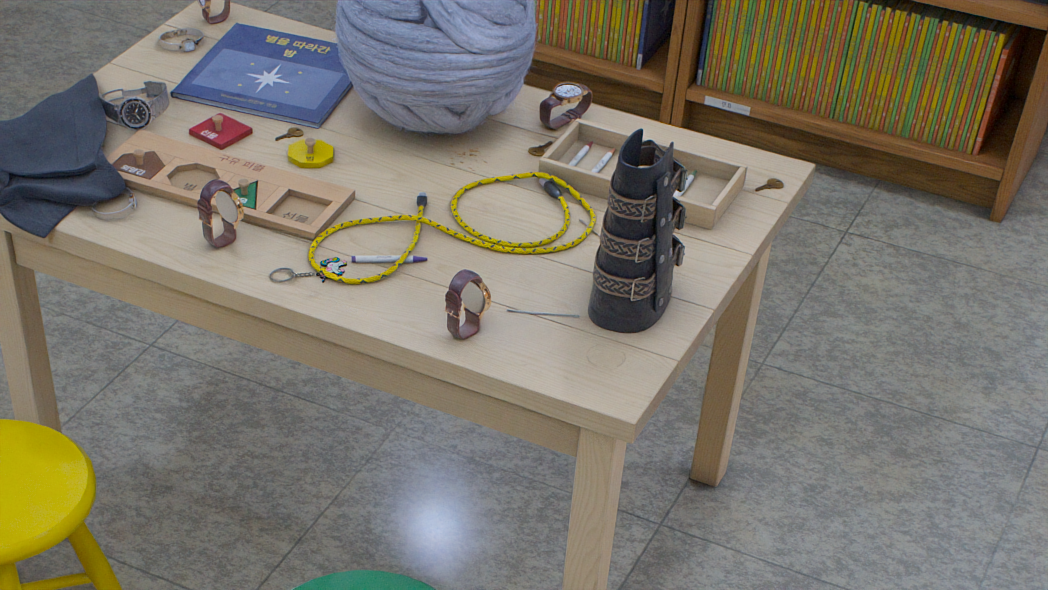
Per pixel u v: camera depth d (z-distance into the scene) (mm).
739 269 2063
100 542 2434
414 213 2127
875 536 2504
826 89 3143
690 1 3129
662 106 3286
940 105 3068
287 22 2475
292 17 3610
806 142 3241
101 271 2139
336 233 2088
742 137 3295
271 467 2566
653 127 2299
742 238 2112
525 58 2183
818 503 2552
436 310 1980
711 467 2547
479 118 2206
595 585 2073
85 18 3567
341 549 2442
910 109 3097
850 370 2793
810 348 2833
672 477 2584
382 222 2110
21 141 2185
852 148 3207
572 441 1954
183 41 2388
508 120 2300
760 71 3181
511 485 2557
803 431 2675
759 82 3198
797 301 2929
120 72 2351
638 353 1934
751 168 2231
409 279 2023
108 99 2297
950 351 2839
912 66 3046
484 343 1937
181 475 2545
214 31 2447
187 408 2660
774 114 3191
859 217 3127
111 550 2423
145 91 2297
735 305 2348
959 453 2648
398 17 2089
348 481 2550
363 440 2620
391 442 2619
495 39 2113
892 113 3116
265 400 2682
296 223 2077
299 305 1977
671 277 1964
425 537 2467
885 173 3208
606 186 2152
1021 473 2619
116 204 2115
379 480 2554
